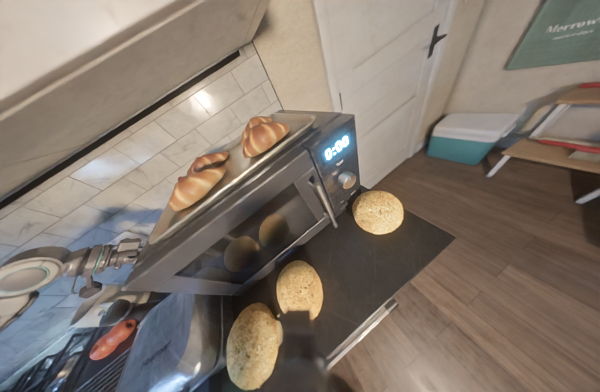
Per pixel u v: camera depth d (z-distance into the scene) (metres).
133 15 0.134
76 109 0.200
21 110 0.145
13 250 0.406
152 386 0.233
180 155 0.480
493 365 0.574
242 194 0.214
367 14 0.553
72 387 0.441
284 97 0.551
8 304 0.218
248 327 0.254
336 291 0.294
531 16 0.735
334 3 0.473
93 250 0.284
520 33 0.784
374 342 0.749
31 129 0.181
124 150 0.408
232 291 0.331
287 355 0.105
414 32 0.686
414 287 0.816
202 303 0.303
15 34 0.114
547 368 0.527
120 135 0.389
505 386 0.539
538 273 0.667
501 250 0.763
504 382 0.544
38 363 0.540
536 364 0.540
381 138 1.047
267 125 0.251
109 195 0.445
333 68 0.573
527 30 0.764
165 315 0.318
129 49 0.159
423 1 0.638
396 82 0.821
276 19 0.424
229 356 0.237
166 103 0.397
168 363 0.246
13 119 0.149
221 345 0.276
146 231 0.557
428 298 0.766
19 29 0.113
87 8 0.122
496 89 0.966
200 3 0.161
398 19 0.625
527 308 0.622
